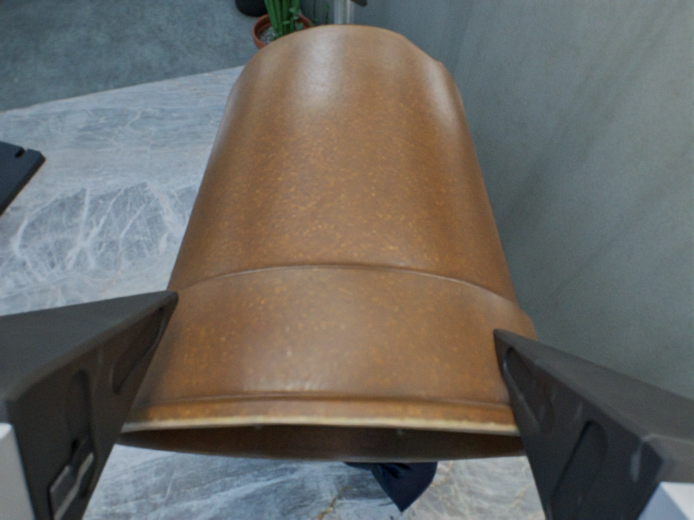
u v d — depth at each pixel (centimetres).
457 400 9.8
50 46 173.8
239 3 184.3
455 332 10.8
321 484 33.4
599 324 58.6
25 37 176.2
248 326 10.5
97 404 7.1
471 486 33.7
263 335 10.3
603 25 46.4
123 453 33.8
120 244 42.8
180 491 32.7
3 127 49.6
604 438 6.9
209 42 178.1
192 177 47.1
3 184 44.6
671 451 5.6
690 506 5.3
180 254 14.9
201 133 50.2
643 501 5.9
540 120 60.1
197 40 178.5
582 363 9.2
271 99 15.8
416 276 11.3
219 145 16.8
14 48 172.6
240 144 15.3
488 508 33.0
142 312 8.8
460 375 10.2
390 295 10.8
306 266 11.3
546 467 8.2
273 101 15.7
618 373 8.8
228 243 12.7
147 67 169.4
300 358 9.8
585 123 52.4
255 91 16.7
